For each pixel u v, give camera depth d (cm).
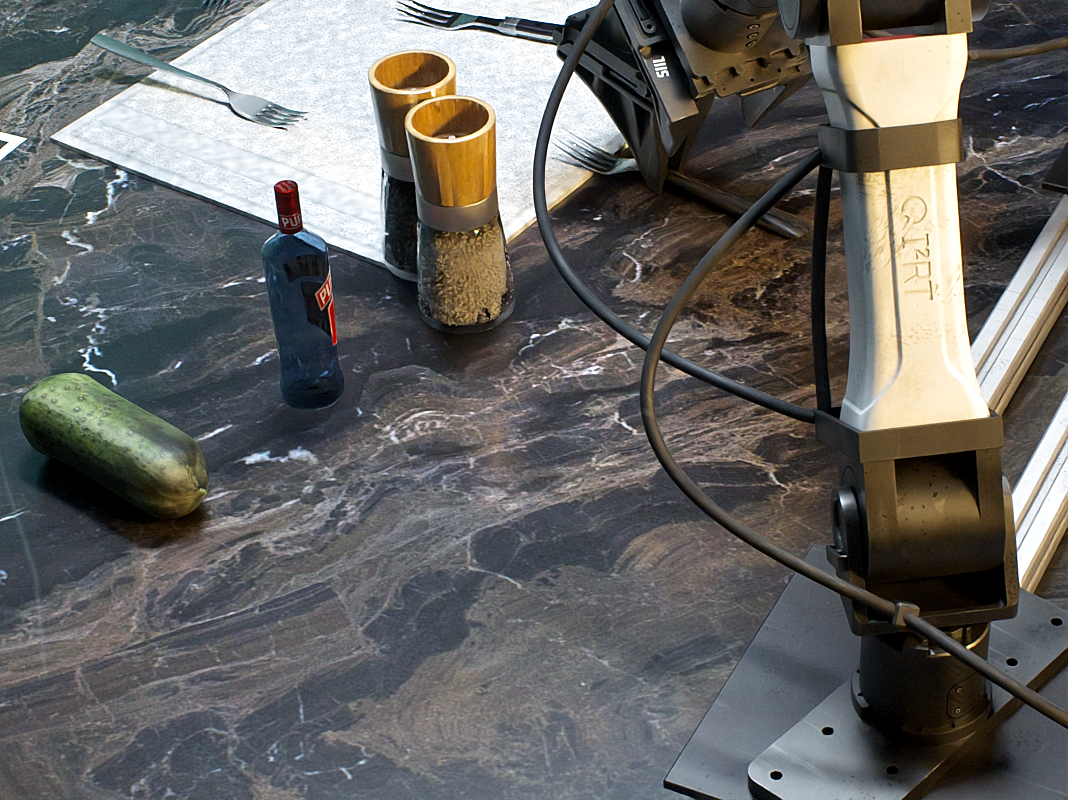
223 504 140.1
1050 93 173.4
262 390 149.0
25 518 140.0
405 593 133.0
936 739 115.0
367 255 160.0
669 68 148.0
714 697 125.2
